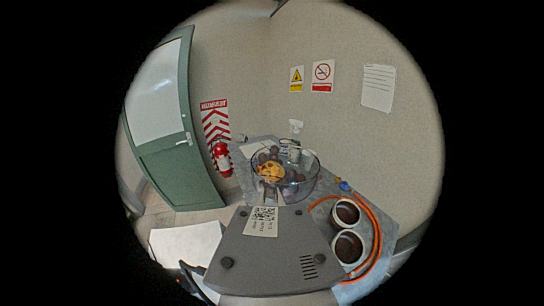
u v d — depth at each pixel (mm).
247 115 1004
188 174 742
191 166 728
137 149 314
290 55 518
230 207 1170
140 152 347
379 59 144
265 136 990
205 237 181
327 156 547
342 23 143
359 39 151
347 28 148
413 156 151
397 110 177
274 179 348
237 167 542
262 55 719
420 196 109
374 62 169
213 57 502
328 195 397
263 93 971
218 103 773
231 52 559
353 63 246
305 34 334
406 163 181
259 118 1097
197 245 149
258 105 1013
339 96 380
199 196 912
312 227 54
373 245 155
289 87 647
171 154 577
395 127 204
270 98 925
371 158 324
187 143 614
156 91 279
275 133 1012
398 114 179
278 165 405
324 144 547
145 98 231
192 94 582
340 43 231
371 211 276
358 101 311
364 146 345
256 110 1031
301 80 533
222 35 396
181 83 376
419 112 97
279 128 924
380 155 284
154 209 647
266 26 501
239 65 679
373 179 323
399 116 177
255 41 586
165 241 101
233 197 1326
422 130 103
